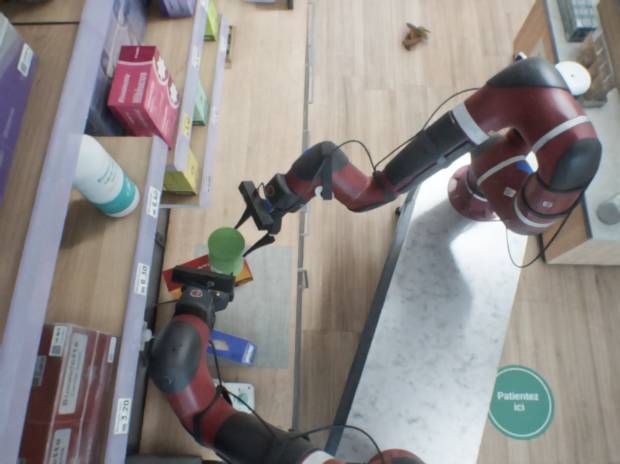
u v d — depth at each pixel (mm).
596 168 779
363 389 1327
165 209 1498
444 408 1305
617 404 2122
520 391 2152
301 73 1690
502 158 1139
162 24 1073
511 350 2216
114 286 744
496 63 2770
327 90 2727
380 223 2445
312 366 2212
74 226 780
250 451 702
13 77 507
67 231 777
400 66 2774
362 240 2416
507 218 1124
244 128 1618
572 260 2205
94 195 691
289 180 996
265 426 715
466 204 1488
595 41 2048
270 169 1563
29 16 577
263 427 735
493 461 2056
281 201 993
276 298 1416
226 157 1582
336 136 2623
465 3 2929
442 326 1381
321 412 2142
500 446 2076
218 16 1356
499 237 1470
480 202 1440
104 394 671
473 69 2758
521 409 2125
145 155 822
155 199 810
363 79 2748
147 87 818
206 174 1186
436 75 2748
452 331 1376
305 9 1791
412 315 1394
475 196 1428
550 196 853
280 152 1584
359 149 2593
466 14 2899
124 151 826
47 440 530
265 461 677
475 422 1291
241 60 1715
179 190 1139
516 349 2217
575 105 760
